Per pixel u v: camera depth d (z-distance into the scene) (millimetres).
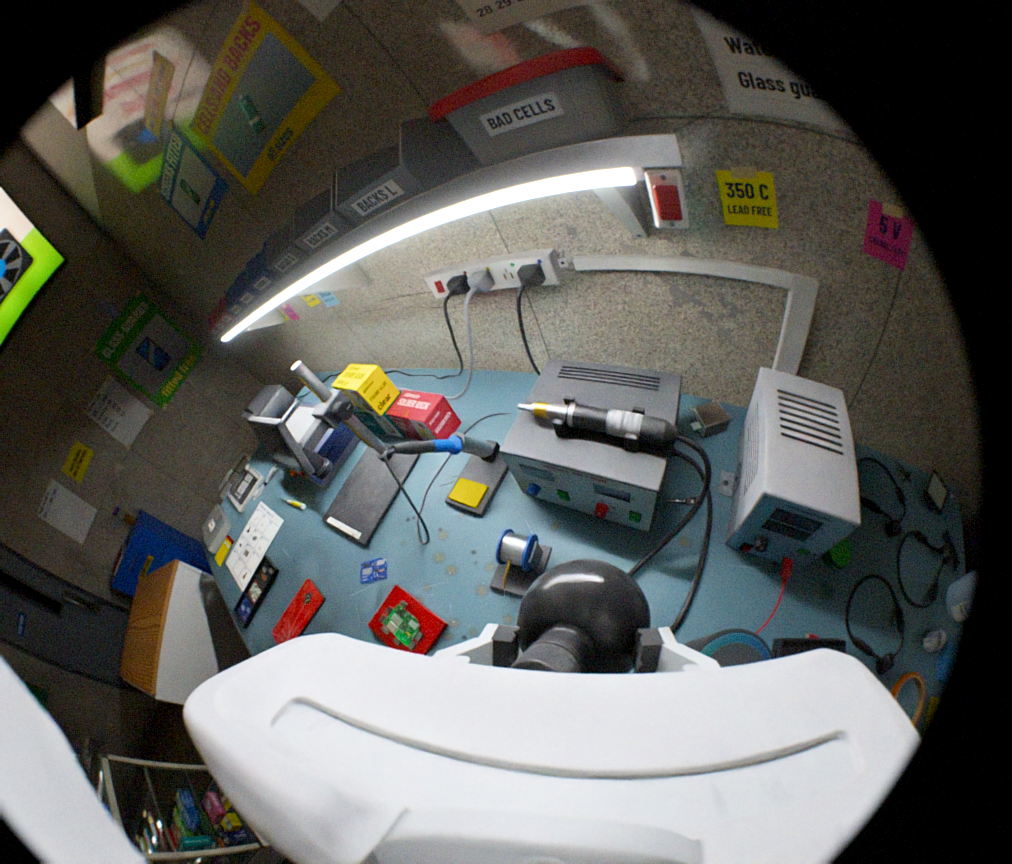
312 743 57
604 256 339
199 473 1915
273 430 447
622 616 114
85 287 912
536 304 503
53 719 856
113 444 1384
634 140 92
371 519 628
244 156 365
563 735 54
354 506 674
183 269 971
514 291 502
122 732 1413
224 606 1237
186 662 938
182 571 1104
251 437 2161
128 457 1486
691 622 289
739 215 167
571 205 301
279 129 296
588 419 337
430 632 447
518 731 58
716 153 122
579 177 146
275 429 436
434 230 451
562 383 424
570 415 351
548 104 104
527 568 407
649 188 113
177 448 1750
